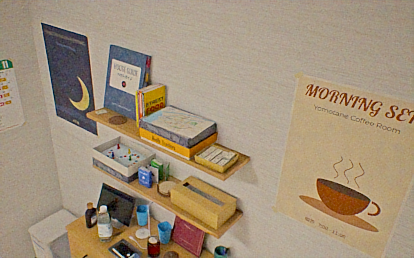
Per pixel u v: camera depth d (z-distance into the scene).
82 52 1.910
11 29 2.033
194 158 1.433
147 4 1.519
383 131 1.119
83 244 1.894
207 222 1.517
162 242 1.860
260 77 1.313
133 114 1.686
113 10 1.656
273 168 1.422
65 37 1.954
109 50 1.718
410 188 1.132
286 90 1.268
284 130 1.330
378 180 1.184
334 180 1.279
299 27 1.163
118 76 1.708
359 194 1.241
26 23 2.087
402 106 1.062
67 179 2.544
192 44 1.449
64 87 2.139
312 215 1.388
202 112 1.546
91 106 2.040
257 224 1.583
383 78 1.067
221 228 1.506
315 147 1.277
